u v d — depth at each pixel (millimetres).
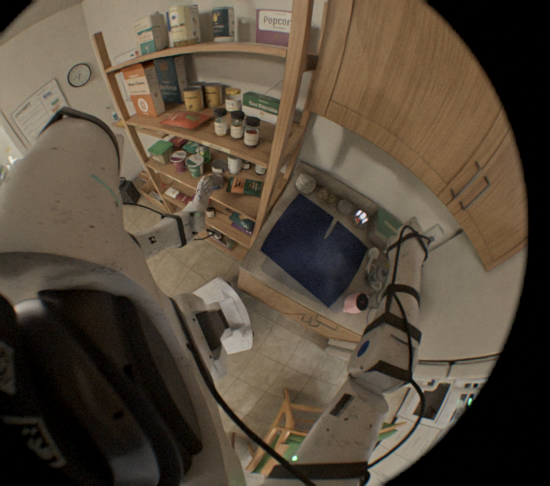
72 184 54
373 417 52
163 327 113
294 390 970
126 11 301
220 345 386
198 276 1511
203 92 657
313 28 256
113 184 89
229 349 907
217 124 512
